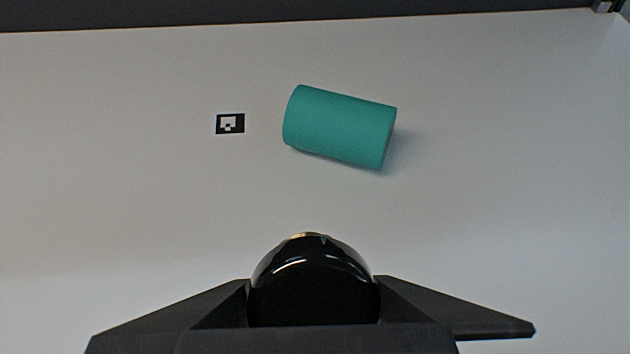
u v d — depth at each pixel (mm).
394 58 622
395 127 534
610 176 490
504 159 503
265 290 152
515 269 415
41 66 596
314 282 152
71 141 510
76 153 498
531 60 624
